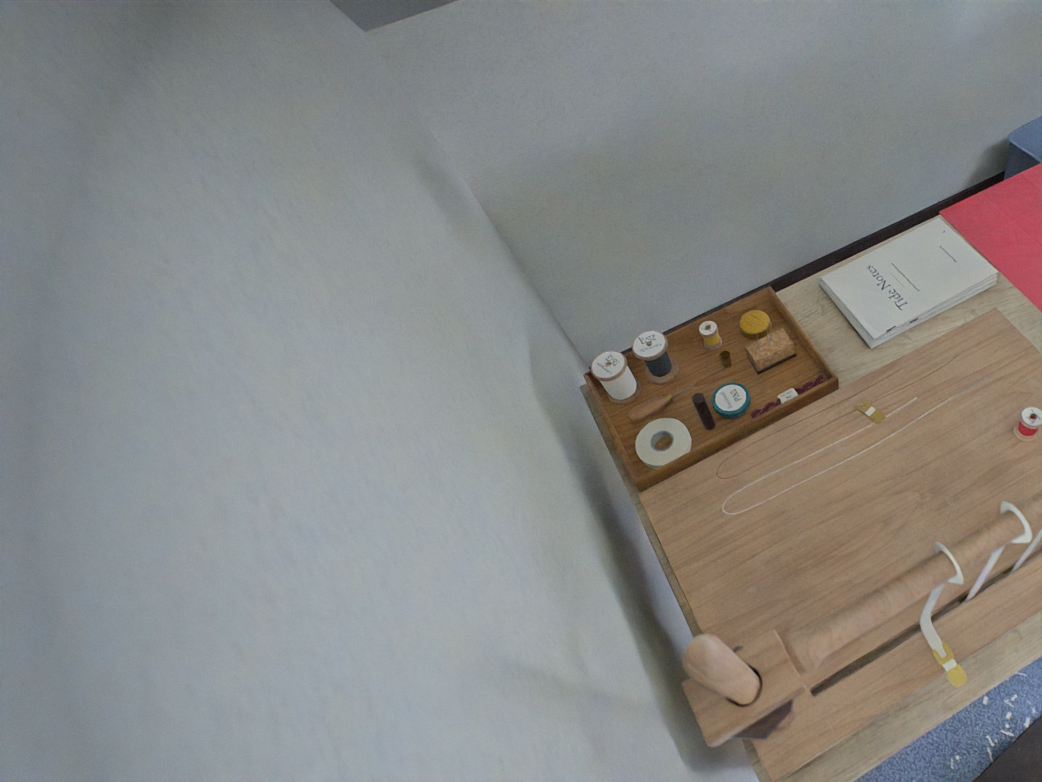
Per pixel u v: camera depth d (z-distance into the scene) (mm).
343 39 784
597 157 1330
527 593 411
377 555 265
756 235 1735
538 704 341
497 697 302
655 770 478
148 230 230
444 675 267
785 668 386
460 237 860
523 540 458
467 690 279
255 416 235
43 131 205
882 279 886
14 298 164
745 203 1629
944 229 926
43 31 231
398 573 274
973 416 707
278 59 486
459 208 988
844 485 676
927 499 661
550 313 1530
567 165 1311
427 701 246
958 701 619
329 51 673
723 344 861
